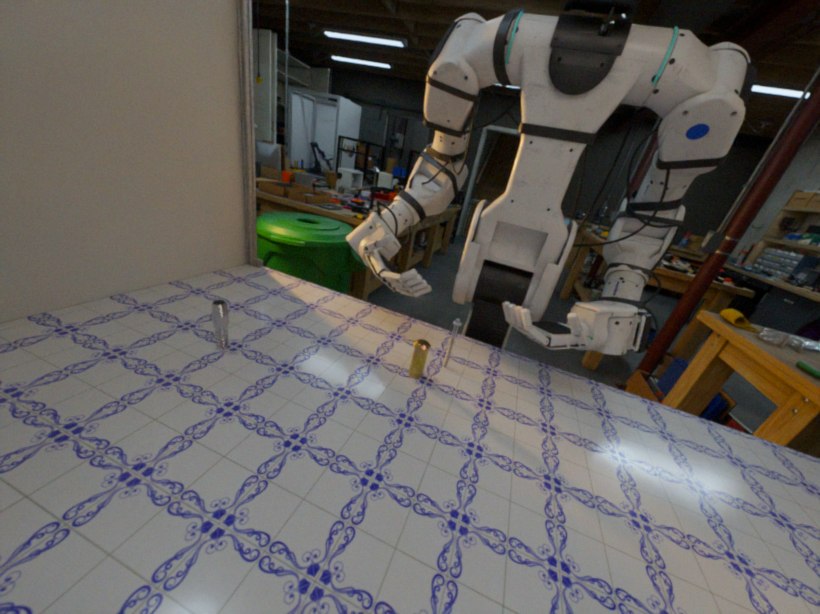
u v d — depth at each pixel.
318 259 1.575
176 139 0.582
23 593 0.217
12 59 0.384
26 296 0.462
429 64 0.594
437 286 3.461
